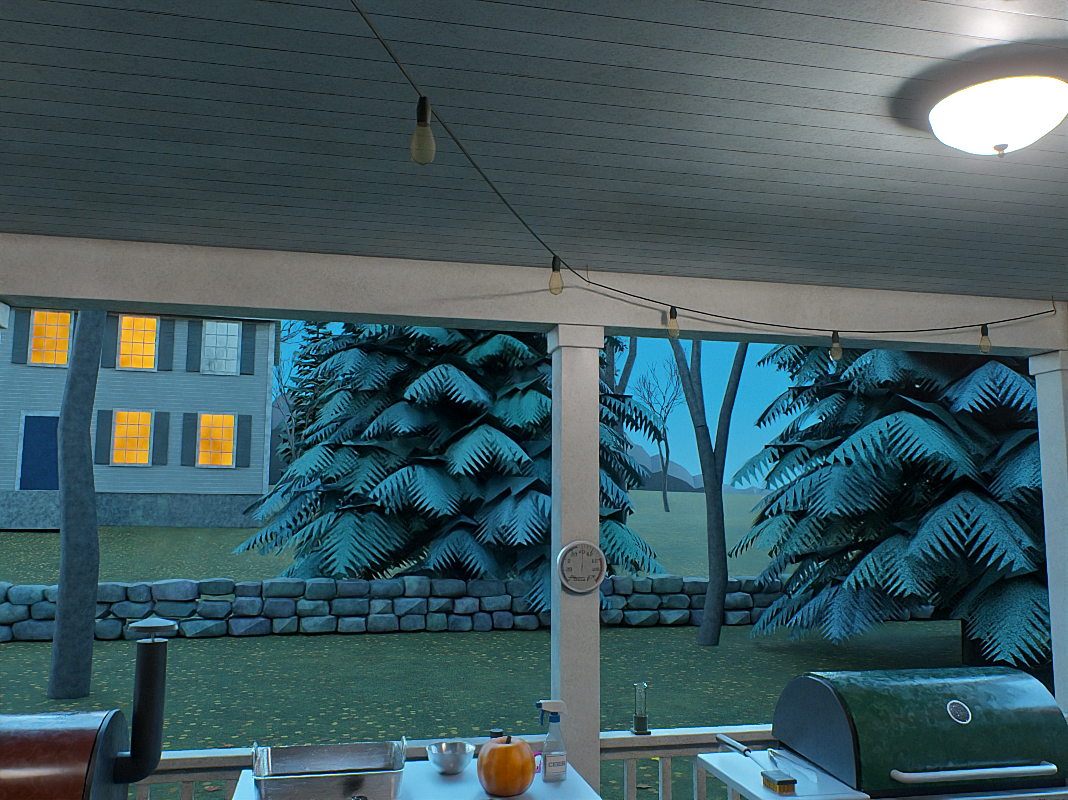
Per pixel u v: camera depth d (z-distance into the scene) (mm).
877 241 2871
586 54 1709
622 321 3246
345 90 1864
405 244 2942
